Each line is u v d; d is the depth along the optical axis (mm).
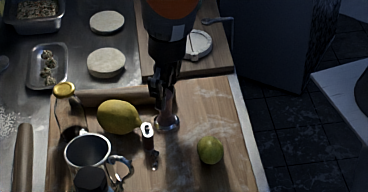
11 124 1314
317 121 2444
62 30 1569
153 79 1104
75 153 1093
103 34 1547
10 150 1257
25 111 1344
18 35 1561
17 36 1558
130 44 1512
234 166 1163
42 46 1490
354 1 3060
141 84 1396
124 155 1196
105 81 1410
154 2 1010
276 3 2286
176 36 1061
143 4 1039
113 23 1556
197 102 1303
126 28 1564
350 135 2378
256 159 1210
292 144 2356
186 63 1419
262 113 2491
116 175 1147
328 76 1413
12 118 1328
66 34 1556
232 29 1561
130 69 1439
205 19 1539
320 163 2277
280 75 2525
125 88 1291
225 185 1129
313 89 2589
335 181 2210
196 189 1125
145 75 1394
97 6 1646
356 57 2737
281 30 2361
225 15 2460
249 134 1263
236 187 1125
